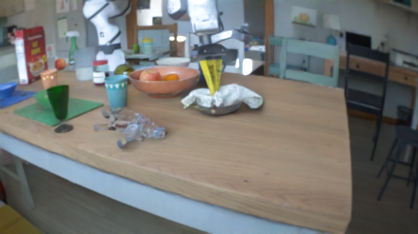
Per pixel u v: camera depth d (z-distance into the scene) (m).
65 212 1.622
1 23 2.603
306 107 0.866
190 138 0.689
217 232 0.594
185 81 0.916
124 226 1.514
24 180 1.558
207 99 0.838
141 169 0.582
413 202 1.281
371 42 2.243
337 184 0.472
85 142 0.694
